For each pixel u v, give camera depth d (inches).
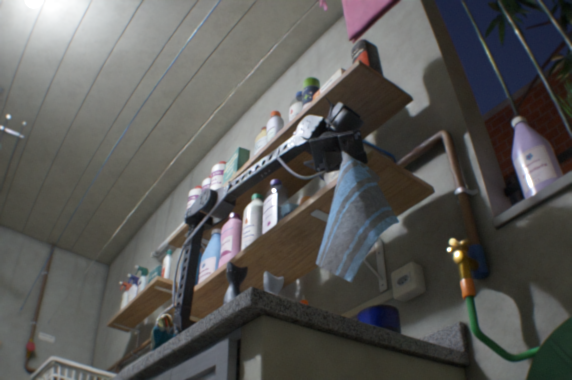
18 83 87.60
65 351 124.77
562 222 36.01
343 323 31.57
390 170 43.94
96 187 115.67
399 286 46.37
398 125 57.50
